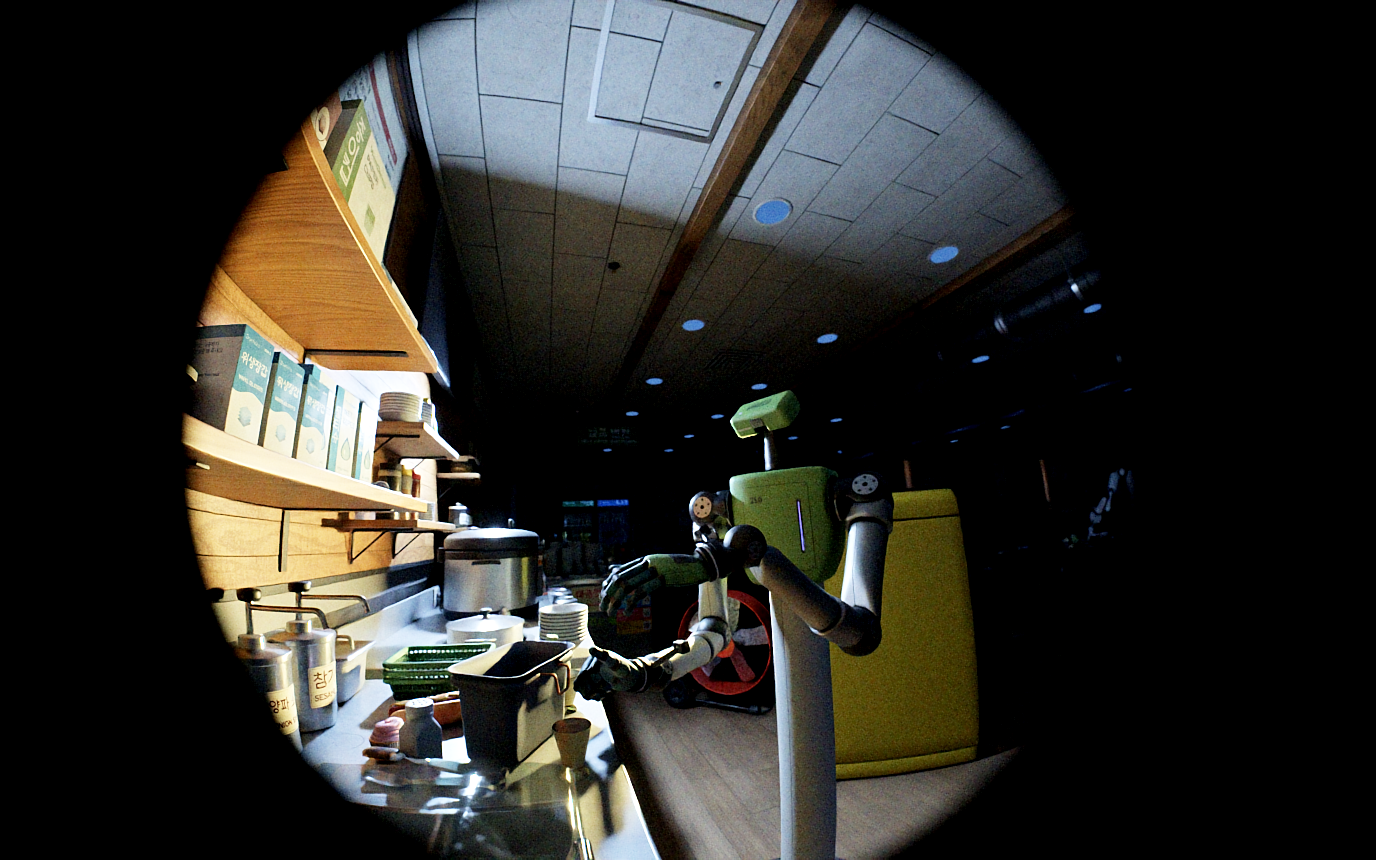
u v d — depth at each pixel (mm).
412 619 1593
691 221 1994
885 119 1466
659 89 1364
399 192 1334
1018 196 1799
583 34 1148
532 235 2095
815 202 1941
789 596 711
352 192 575
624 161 1679
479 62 1197
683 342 3422
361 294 687
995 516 8928
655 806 1617
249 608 504
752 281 2607
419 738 519
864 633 756
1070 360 3997
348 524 1059
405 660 863
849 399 4090
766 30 1148
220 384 345
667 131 1536
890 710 1724
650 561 651
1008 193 1790
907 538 1887
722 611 1119
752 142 1522
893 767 1660
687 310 2925
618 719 2538
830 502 1015
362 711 703
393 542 1455
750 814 1519
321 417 540
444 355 1829
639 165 1704
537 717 612
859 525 932
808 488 1050
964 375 4446
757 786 1721
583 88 1342
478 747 553
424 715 537
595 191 1835
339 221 511
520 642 754
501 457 5115
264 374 405
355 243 559
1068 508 6350
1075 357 3908
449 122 1412
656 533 9254
